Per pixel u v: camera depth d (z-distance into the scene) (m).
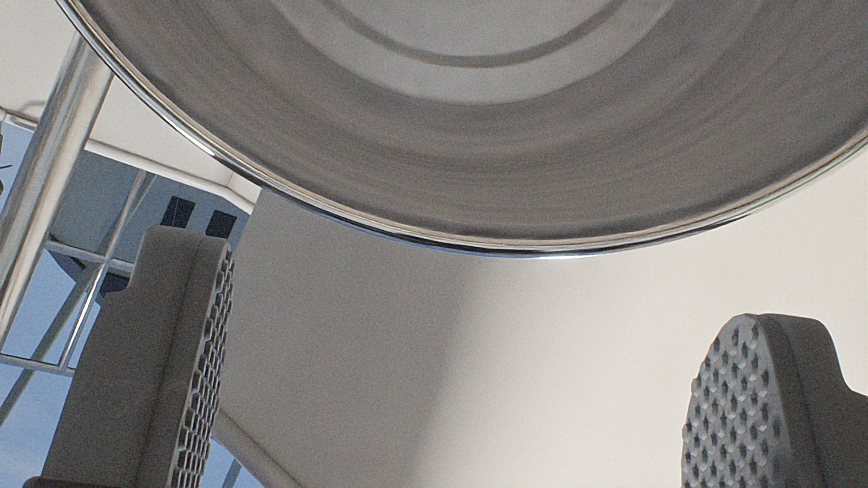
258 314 0.966
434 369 0.801
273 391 0.925
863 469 0.143
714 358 0.177
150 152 2.412
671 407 0.657
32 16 2.181
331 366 0.881
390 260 0.863
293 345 0.921
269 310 0.956
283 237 0.968
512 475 0.728
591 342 0.710
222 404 0.970
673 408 0.656
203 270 0.150
